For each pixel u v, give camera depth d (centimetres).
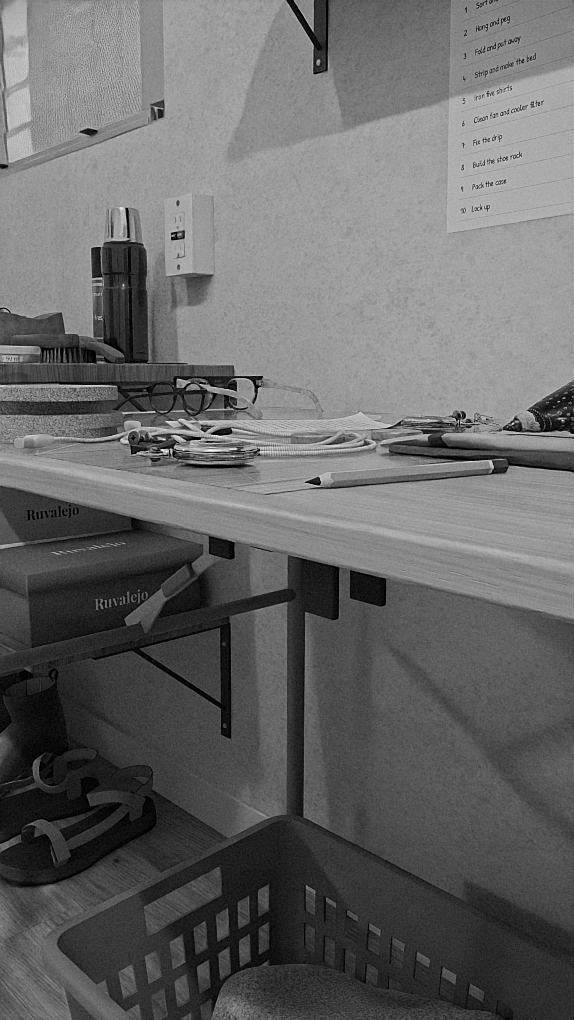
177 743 154.3
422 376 105.2
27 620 119.5
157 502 39.2
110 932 87.8
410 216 104.1
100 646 93.9
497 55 93.1
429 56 99.7
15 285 183.1
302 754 118.0
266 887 130.7
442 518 31.4
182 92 134.3
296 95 116.1
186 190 136.1
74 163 160.3
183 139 135.3
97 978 86.6
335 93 110.9
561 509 33.6
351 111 109.3
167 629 100.0
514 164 93.0
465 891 108.4
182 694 151.5
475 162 96.5
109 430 63.7
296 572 113.5
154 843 142.6
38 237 173.5
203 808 148.7
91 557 128.3
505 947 84.3
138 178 145.5
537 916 100.7
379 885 95.5
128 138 146.5
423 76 100.6
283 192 119.9
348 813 122.9
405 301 105.9
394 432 64.5
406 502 35.2
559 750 96.3
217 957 97.7
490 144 94.9
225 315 132.0
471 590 26.7
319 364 118.1
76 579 122.9
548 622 95.7
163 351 145.2
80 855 135.4
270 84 119.6
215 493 37.4
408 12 101.3
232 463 46.5
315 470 45.5
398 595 111.7
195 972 95.4
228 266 130.3
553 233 90.5
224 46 125.9
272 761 134.6
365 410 112.7
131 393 153.9
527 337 94.0
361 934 97.1
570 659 94.1
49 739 163.8
